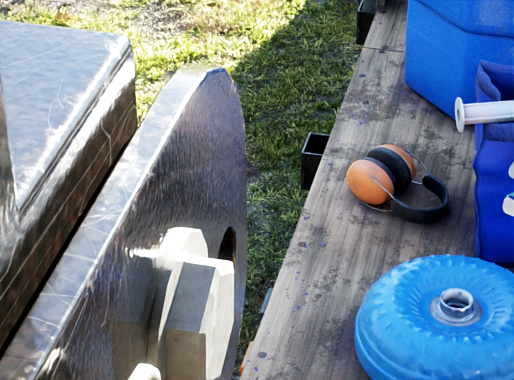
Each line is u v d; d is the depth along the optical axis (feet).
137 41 13.951
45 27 0.985
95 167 0.931
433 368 6.577
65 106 0.894
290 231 11.206
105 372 0.882
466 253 7.868
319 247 7.920
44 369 0.764
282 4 14.531
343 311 7.441
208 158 1.081
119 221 0.873
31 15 14.269
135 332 0.939
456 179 8.496
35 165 0.840
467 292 6.924
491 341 6.628
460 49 8.679
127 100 0.982
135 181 0.908
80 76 0.926
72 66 0.937
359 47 13.831
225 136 1.129
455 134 8.928
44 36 0.973
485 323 6.824
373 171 8.122
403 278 7.027
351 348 7.190
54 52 0.954
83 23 14.189
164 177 0.959
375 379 6.809
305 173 8.926
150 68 13.450
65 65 0.939
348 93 9.366
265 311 7.443
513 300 6.890
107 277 0.858
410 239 7.981
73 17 14.281
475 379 6.560
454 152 8.750
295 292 7.578
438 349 6.598
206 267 1.010
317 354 7.152
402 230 8.055
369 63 9.711
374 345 6.782
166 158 0.958
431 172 8.561
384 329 6.755
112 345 0.889
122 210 0.882
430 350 6.603
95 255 0.842
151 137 0.954
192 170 1.035
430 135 8.919
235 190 1.195
